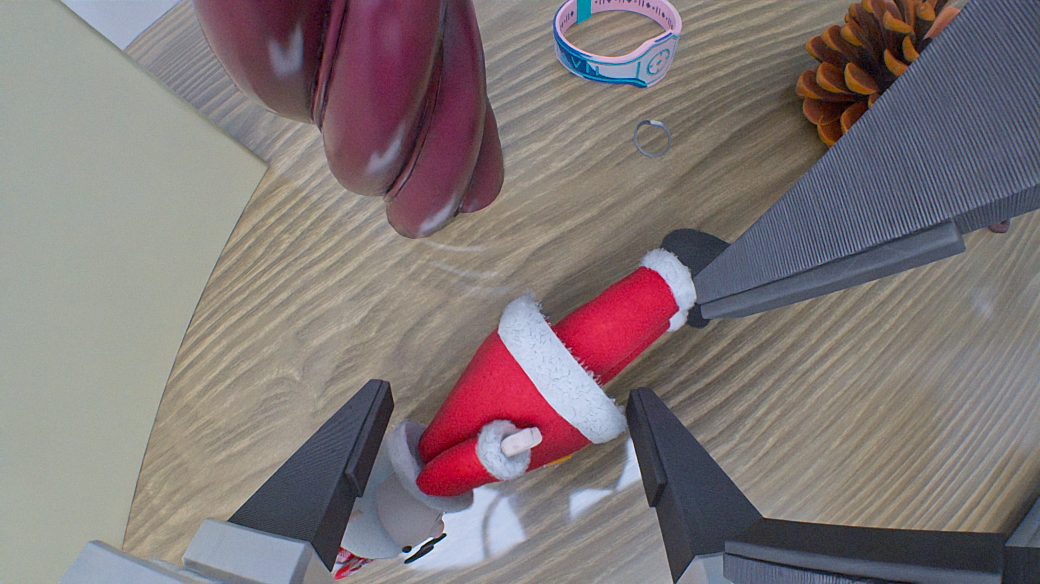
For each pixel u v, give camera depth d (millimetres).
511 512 166
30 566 104
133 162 120
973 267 169
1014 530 139
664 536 76
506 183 190
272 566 54
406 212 161
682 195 185
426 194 146
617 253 182
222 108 210
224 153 165
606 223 184
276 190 197
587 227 184
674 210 184
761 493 161
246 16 51
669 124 191
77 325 118
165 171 137
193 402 181
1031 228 169
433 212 158
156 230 145
